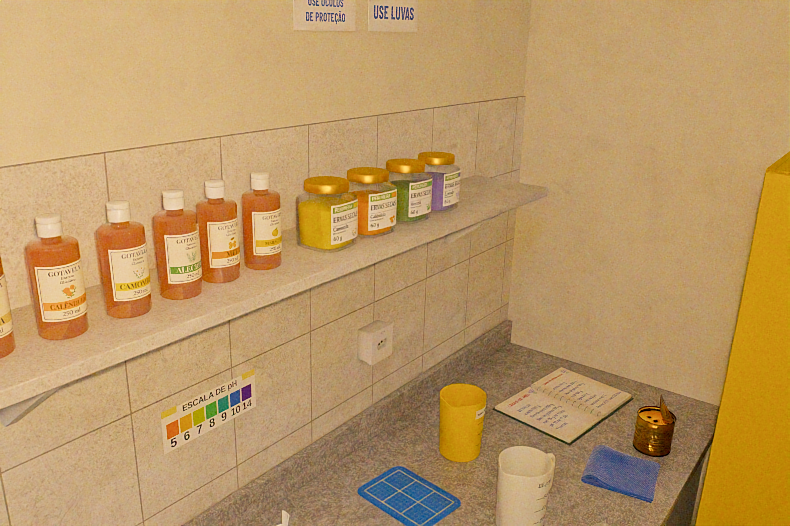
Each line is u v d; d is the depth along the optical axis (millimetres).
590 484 1463
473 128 1722
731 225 1675
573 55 1806
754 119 1590
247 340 1246
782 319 1292
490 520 1349
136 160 990
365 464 1511
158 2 971
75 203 929
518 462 1351
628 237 1834
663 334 1839
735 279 1699
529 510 1276
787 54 1520
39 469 966
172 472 1167
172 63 1011
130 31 947
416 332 1706
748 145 1611
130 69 959
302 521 1330
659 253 1795
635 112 1747
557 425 1662
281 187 1234
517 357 2023
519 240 2028
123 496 1094
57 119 891
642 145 1756
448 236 1710
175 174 1049
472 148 1738
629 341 1901
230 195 1144
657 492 1443
